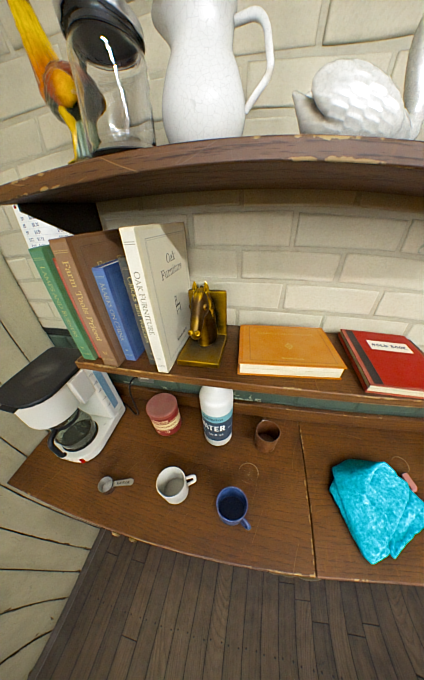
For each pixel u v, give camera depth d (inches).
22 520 23.43
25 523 23.82
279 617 28.85
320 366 13.26
